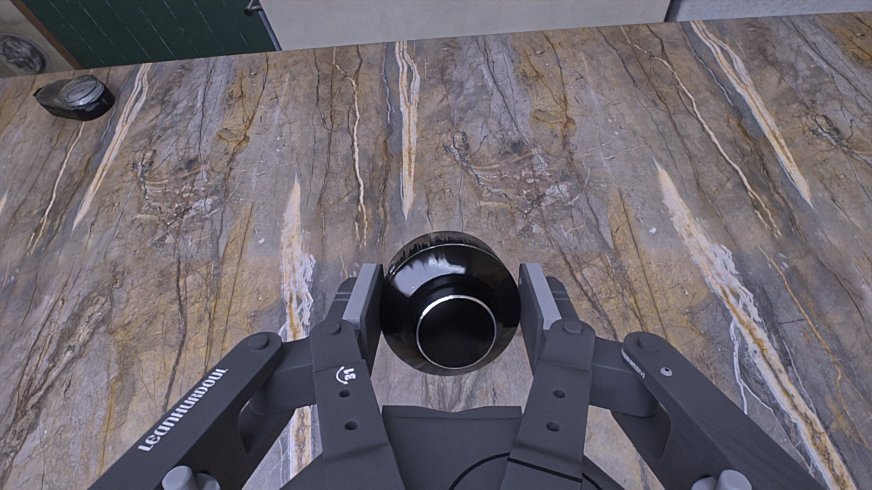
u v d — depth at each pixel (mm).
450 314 137
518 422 92
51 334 456
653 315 397
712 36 583
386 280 153
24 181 586
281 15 730
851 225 421
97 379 424
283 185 528
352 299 137
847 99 503
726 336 380
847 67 529
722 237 430
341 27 745
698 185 464
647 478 332
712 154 483
